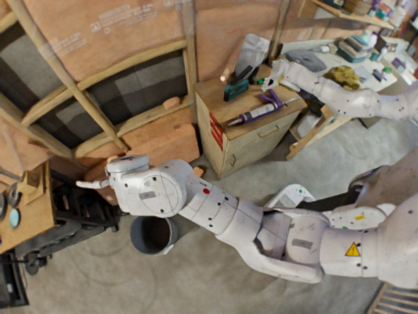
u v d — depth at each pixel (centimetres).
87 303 107.0
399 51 130.0
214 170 157.3
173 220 142.4
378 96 34.3
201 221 27.7
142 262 127.4
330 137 175.2
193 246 133.8
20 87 50.1
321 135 149.2
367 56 119.5
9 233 60.3
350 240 20.8
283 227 28.7
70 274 117.0
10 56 36.5
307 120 131.4
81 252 127.1
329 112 93.0
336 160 163.5
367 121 175.9
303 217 27.9
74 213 97.6
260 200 148.7
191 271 125.4
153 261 128.1
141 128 113.4
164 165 28.0
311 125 128.9
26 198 68.4
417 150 24.3
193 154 155.7
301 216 28.4
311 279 20.9
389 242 14.4
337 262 20.2
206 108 97.2
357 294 104.9
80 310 102.7
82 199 118.9
